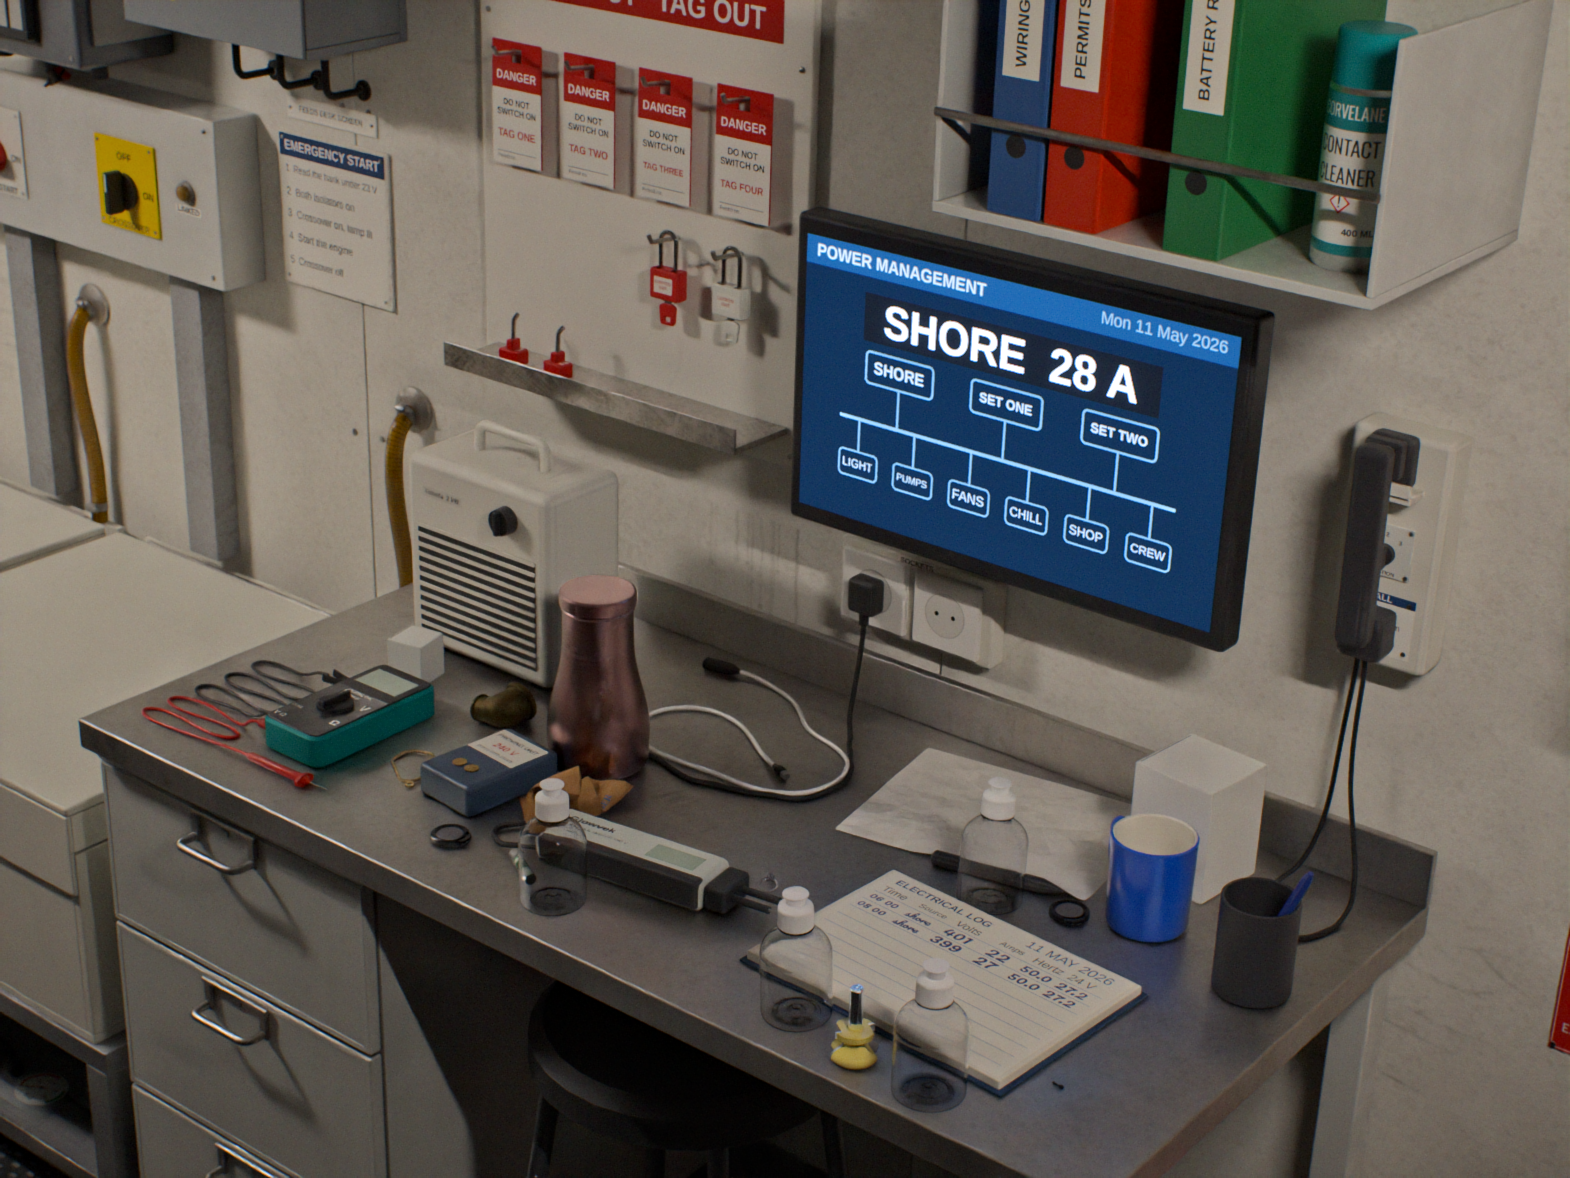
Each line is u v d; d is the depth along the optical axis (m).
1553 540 2.258
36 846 2.905
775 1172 3.201
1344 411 2.351
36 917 2.971
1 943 3.045
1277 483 2.421
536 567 2.742
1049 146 2.132
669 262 2.817
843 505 2.630
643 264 2.843
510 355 2.945
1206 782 2.401
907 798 2.609
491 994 2.743
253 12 2.899
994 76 2.233
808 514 2.666
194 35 3.237
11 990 3.066
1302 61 2.084
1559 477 2.235
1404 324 2.284
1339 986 2.304
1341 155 2.011
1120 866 2.342
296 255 3.236
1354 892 2.406
